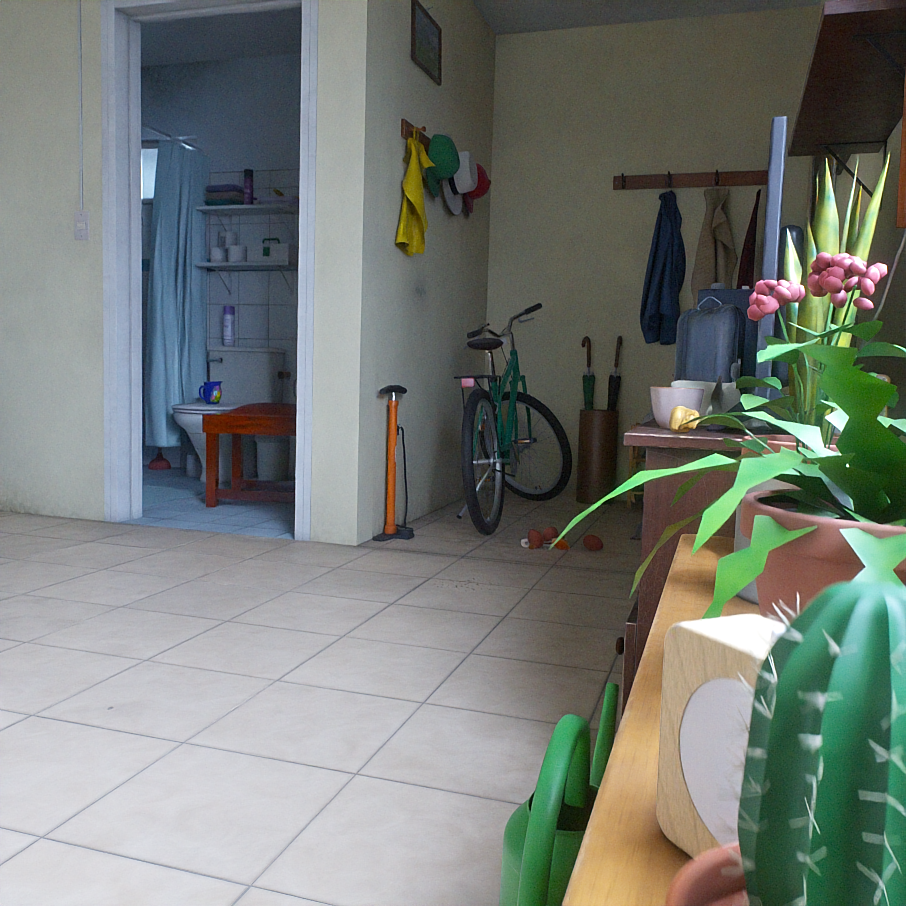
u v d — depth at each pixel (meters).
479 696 1.791
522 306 4.717
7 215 3.626
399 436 3.620
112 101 3.424
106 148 3.449
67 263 3.553
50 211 3.559
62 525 3.477
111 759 1.462
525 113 4.632
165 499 4.176
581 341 4.634
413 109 3.563
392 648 2.080
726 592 0.497
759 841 0.203
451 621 2.316
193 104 5.233
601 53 4.489
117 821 1.267
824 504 0.590
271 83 5.067
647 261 4.499
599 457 4.426
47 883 1.114
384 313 3.390
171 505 4.034
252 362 5.025
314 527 3.303
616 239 4.538
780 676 0.208
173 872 1.145
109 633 2.130
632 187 4.478
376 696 1.774
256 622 2.255
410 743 1.557
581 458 4.481
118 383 3.530
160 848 1.200
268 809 1.313
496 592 2.633
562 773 0.834
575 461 4.694
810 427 0.613
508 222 4.705
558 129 4.585
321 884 1.128
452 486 4.362
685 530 1.336
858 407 0.506
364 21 3.087
